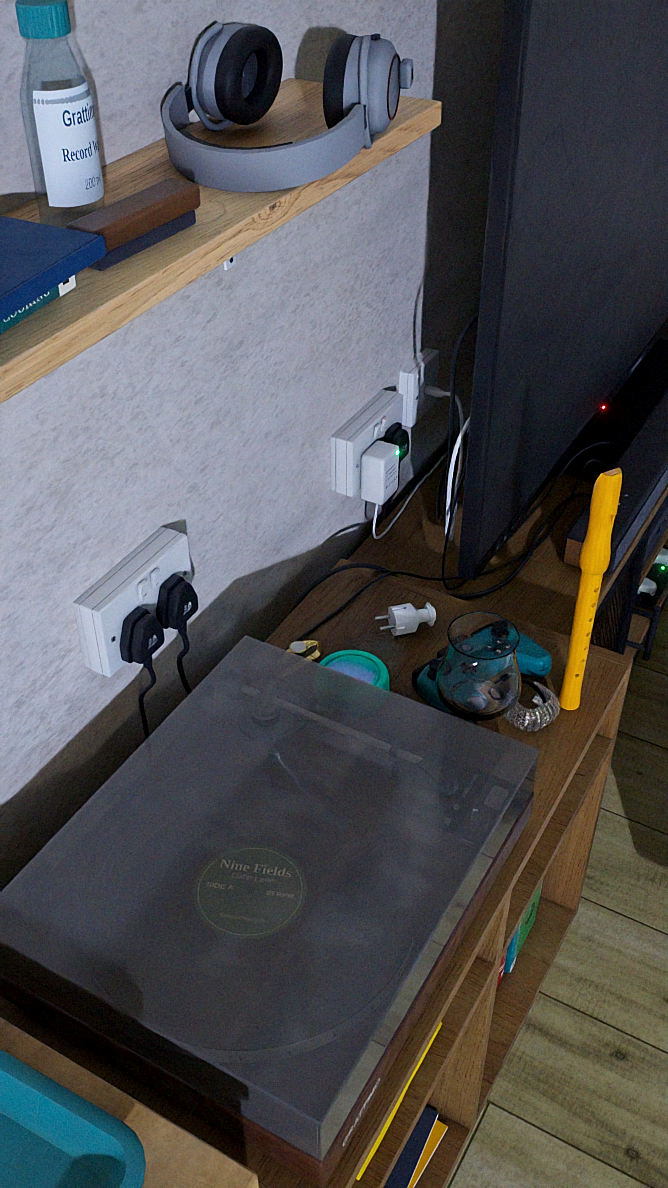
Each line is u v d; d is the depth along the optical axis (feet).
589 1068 5.287
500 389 4.311
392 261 4.872
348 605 4.726
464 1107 4.540
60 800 3.917
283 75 3.721
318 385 4.631
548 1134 5.051
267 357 4.202
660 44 4.722
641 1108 5.139
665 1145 5.010
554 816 4.367
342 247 4.442
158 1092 3.119
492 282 3.973
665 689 7.231
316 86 3.667
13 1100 2.589
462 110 5.011
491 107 5.277
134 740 4.231
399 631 4.509
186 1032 2.961
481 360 4.172
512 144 3.666
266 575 4.760
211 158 2.891
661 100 5.001
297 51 3.748
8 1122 2.581
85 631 3.661
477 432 4.359
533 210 4.009
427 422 5.822
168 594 3.824
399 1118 3.465
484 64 5.061
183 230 2.740
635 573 5.902
